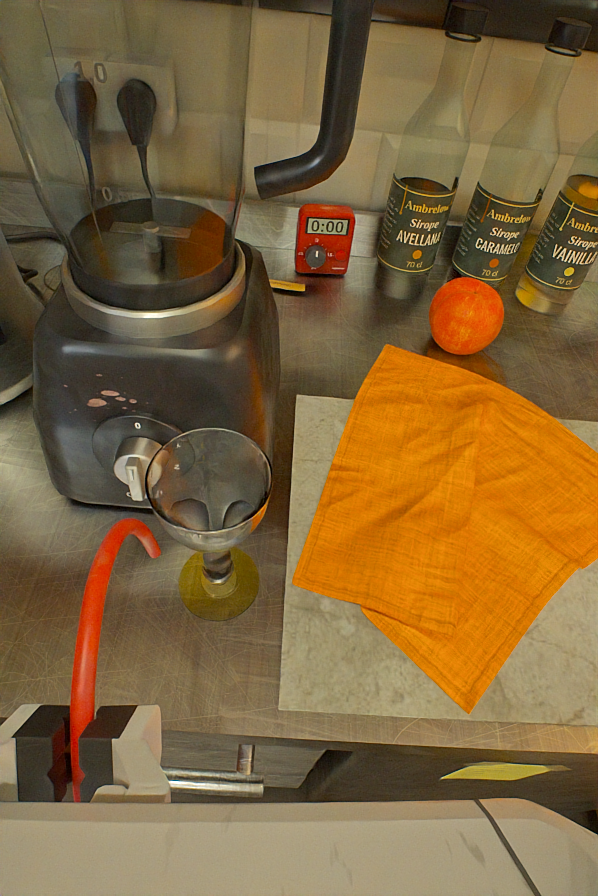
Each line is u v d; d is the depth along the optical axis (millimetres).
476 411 498
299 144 623
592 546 441
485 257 599
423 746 340
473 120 596
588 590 415
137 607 379
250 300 367
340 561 412
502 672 369
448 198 555
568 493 475
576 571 426
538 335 632
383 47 543
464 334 547
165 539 416
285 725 338
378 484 463
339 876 67
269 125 609
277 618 383
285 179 300
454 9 445
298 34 537
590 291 708
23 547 401
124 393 338
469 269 619
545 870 67
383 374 560
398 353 585
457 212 680
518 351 609
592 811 1086
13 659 349
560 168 630
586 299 694
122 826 75
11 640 356
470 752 352
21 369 480
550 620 397
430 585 402
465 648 376
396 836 74
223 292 336
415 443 498
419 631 382
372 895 64
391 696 352
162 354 325
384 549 414
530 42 535
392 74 562
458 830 75
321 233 625
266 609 387
